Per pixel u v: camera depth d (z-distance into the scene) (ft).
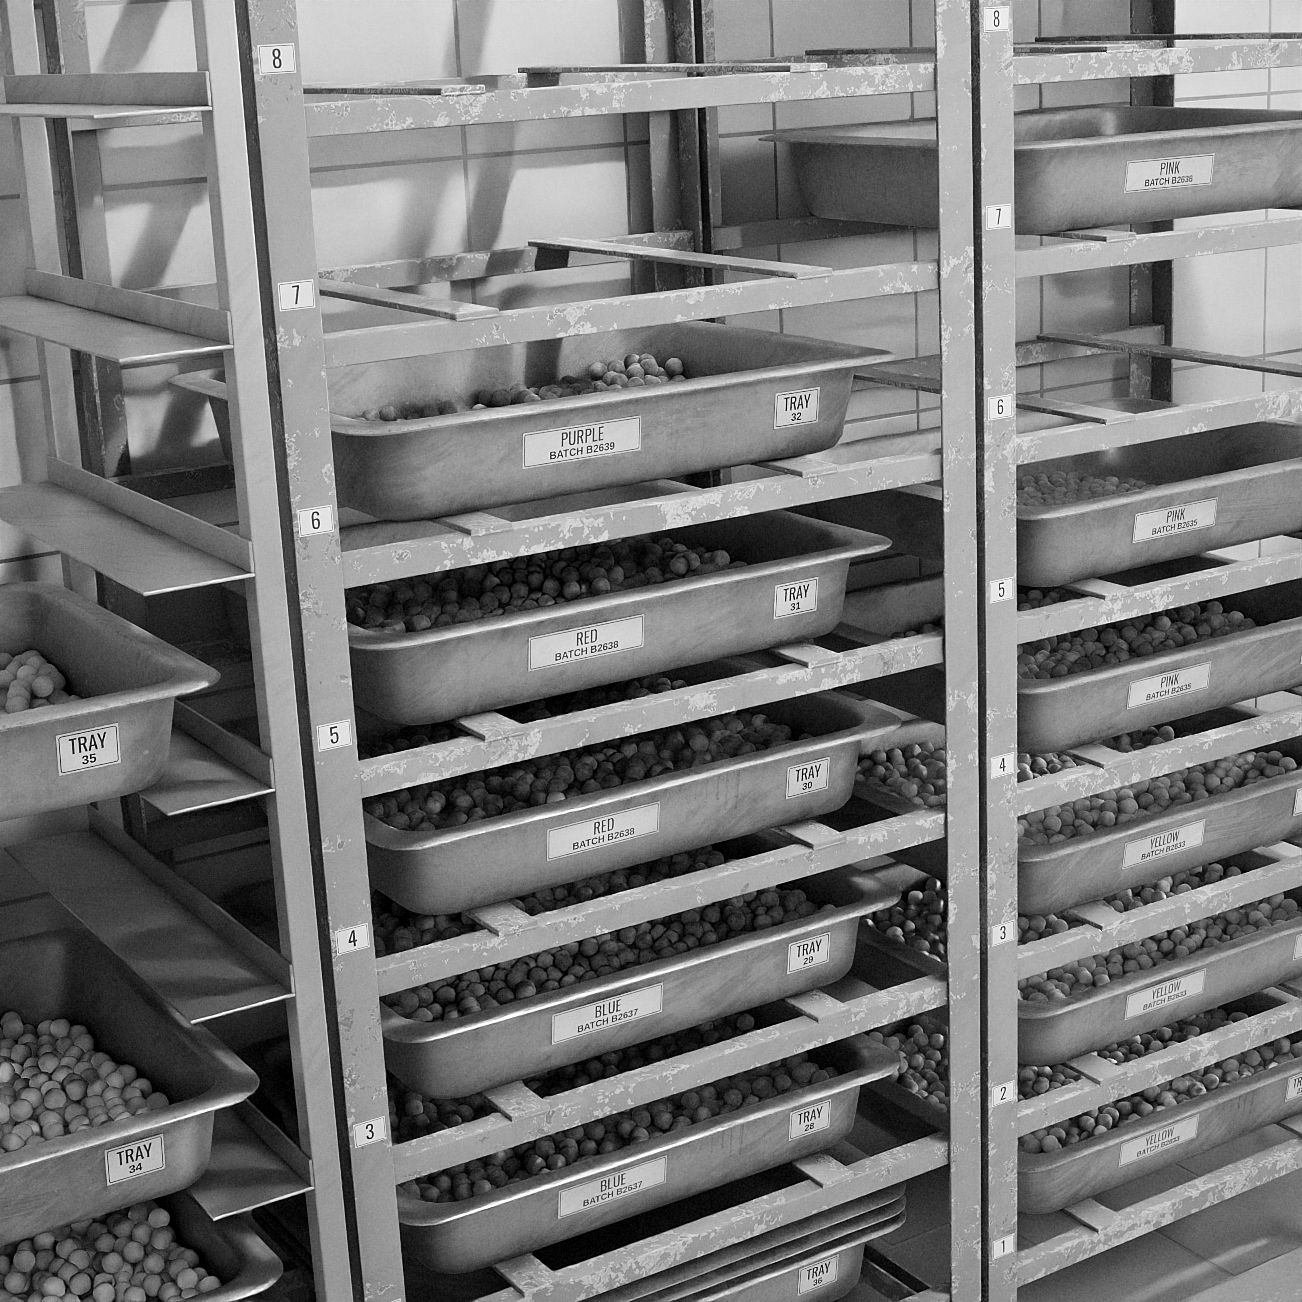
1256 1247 9.128
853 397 9.066
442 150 7.909
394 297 6.567
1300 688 8.500
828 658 7.058
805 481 6.872
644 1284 7.283
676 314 6.511
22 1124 6.406
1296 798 8.550
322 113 5.825
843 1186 7.547
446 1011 7.109
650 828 7.001
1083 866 8.018
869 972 8.901
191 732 6.406
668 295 6.486
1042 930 9.070
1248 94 9.870
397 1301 6.680
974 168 6.994
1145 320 9.658
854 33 8.714
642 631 6.833
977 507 7.281
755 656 9.070
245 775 6.064
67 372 7.019
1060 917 9.107
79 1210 6.066
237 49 5.490
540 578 7.550
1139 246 7.391
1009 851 7.615
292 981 6.092
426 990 7.227
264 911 7.837
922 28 8.878
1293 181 7.898
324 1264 6.327
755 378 6.758
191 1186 6.285
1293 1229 9.245
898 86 6.757
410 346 6.091
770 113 8.589
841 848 7.242
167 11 7.299
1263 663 8.309
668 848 7.072
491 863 6.718
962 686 7.354
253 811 7.829
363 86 6.475
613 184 8.295
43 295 6.846
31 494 6.933
